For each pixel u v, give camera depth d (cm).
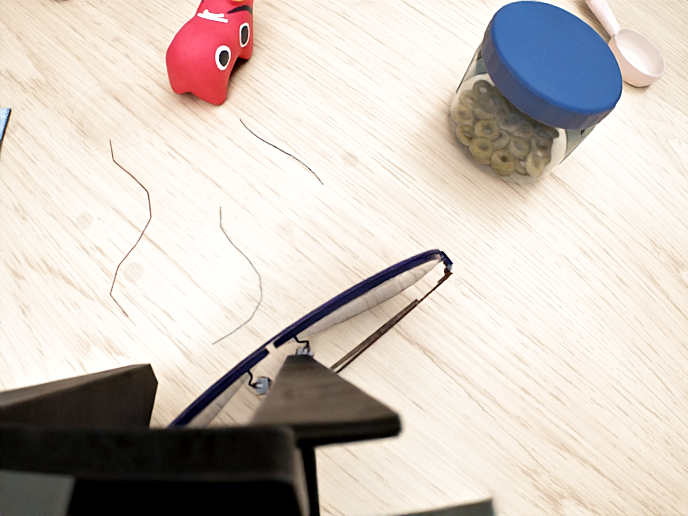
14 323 18.8
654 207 23.7
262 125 23.0
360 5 26.3
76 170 21.4
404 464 18.5
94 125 22.3
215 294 20.1
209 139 22.5
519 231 22.3
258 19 25.3
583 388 20.0
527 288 21.4
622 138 25.0
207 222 21.1
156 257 20.4
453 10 27.0
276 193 21.8
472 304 20.9
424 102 24.3
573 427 19.4
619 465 18.9
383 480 18.2
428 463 18.5
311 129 23.1
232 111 23.1
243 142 22.6
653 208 23.6
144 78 23.4
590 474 18.7
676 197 24.1
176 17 25.0
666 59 28.3
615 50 25.7
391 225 21.8
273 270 20.7
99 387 10.7
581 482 18.6
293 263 20.8
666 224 23.4
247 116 23.1
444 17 26.6
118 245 20.4
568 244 22.3
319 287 20.6
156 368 18.9
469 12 27.1
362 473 18.2
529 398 19.7
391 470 18.3
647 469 18.9
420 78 24.8
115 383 11.7
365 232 21.6
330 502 17.7
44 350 18.6
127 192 21.3
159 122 22.6
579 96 16.8
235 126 22.8
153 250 20.5
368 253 21.3
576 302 21.4
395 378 19.6
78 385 9.6
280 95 23.6
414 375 19.7
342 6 26.2
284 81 24.0
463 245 21.8
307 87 23.9
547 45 17.5
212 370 19.1
